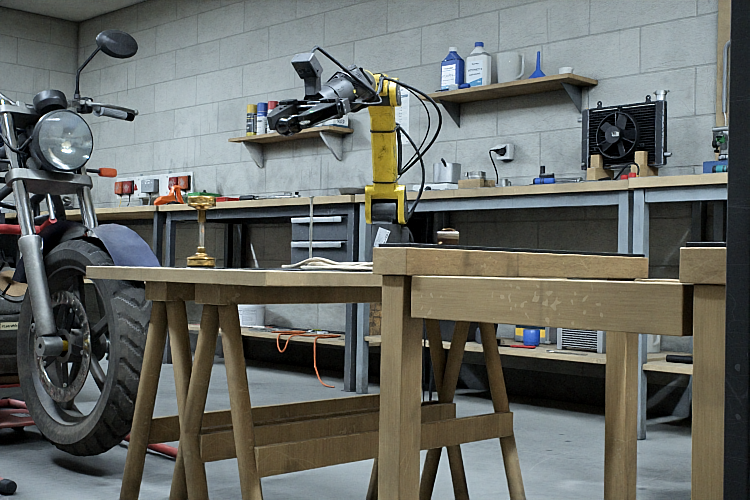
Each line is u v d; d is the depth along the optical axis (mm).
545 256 1638
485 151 4717
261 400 4173
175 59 6642
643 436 3404
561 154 4407
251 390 4499
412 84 5072
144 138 6893
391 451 1426
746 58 745
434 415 2157
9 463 2786
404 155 5098
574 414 3963
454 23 4880
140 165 6921
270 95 5903
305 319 5619
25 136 2951
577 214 4338
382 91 2081
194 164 6450
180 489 1757
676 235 4000
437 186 4541
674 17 4034
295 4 5759
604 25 4268
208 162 6339
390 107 2171
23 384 2829
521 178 4560
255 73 6013
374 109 2182
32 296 2680
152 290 1802
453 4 4888
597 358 3587
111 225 2759
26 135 2955
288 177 5762
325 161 5534
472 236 4759
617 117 3964
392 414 1427
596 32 4296
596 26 4297
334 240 4924
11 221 7174
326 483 2605
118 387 2510
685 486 2670
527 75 4553
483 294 1316
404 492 1421
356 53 5378
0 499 2367
